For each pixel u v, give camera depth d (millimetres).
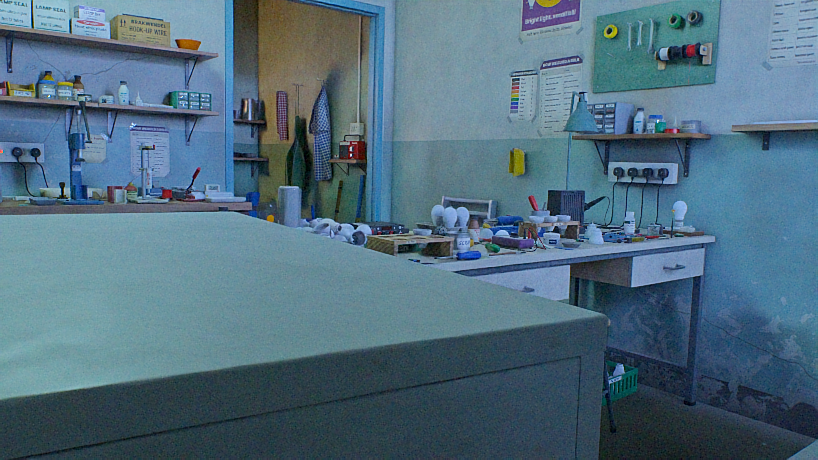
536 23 3506
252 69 6203
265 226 1003
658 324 3013
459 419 393
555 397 434
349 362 350
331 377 345
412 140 4403
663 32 2917
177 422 305
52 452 280
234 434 320
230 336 373
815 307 2487
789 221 2547
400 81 4480
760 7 2597
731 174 2717
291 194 2141
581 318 442
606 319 453
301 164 5525
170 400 303
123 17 3216
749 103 2647
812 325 2498
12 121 3134
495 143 3789
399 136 4516
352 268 625
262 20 6120
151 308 437
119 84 3420
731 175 2717
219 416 316
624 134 2929
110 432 290
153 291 493
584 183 3306
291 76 5717
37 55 3173
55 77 3231
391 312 443
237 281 542
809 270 2498
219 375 314
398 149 4532
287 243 802
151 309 434
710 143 2782
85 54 3305
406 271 615
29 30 2954
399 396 369
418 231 1913
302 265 635
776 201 2581
